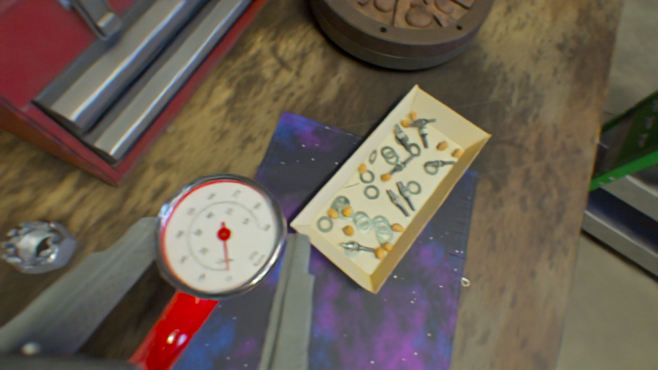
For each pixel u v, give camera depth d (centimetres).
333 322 35.4
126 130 33.8
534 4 56.4
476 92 48.5
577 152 46.1
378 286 34.4
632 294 133.8
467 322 36.7
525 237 40.9
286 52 48.4
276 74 46.8
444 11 45.0
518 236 40.9
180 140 41.9
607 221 136.4
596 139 47.2
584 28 55.2
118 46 30.0
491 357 35.6
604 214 137.5
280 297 12.9
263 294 35.9
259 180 40.6
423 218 38.4
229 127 43.1
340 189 41.0
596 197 140.1
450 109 43.1
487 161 44.4
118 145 33.2
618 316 130.2
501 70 50.5
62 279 12.4
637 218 138.0
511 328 36.9
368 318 35.9
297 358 10.4
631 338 127.5
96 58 28.9
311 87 46.5
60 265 34.8
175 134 42.2
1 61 22.5
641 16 194.6
